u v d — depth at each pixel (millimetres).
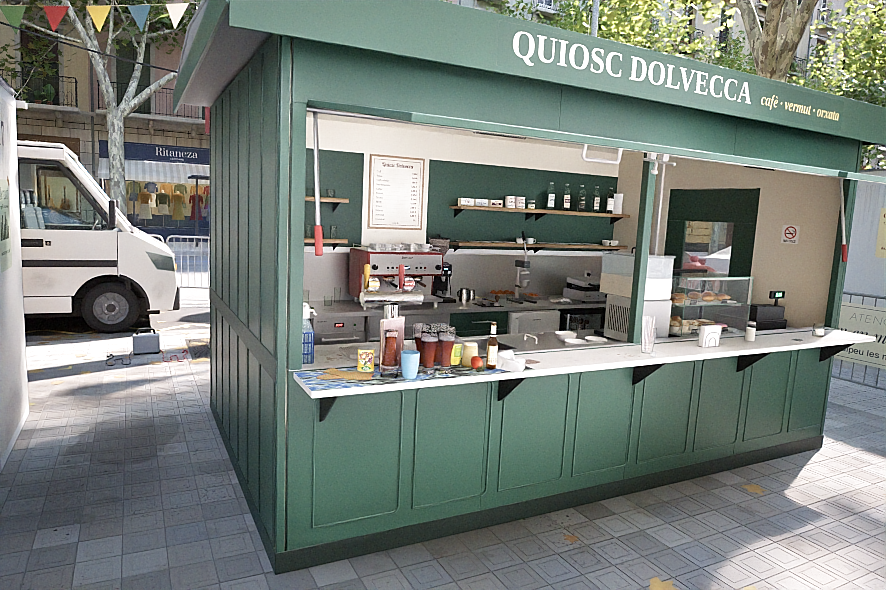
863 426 5292
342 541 2900
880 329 5845
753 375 4188
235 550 2953
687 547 3171
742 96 3292
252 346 3145
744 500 3749
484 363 2979
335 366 2759
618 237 6621
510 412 3259
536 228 6206
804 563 3058
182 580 2690
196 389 5485
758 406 4267
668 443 3881
